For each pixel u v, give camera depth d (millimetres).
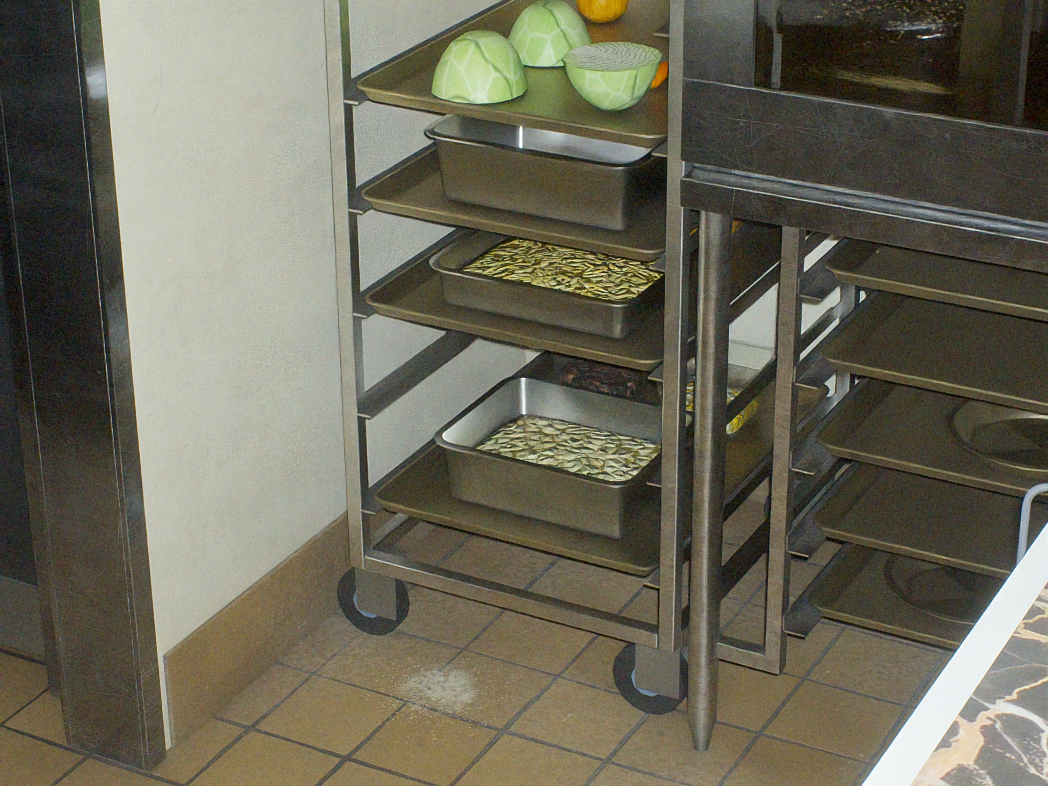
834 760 3214
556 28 3225
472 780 3179
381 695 3371
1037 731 1678
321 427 3448
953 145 2671
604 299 3112
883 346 3041
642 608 3583
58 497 3079
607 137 2949
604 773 3191
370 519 3617
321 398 3432
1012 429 3080
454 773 3194
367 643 3499
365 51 3348
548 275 3244
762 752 3233
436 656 3464
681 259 2951
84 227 2872
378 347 3550
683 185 2872
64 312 2944
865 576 3225
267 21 3114
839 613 3093
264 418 3304
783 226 2866
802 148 2764
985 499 3169
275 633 3431
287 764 3217
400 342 3608
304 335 3355
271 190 3203
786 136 2768
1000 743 1665
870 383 3168
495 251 3342
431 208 3113
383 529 3473
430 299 3287
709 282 2926
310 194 3294
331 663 3449
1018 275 2941
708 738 3226
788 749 3239
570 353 3107
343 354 3274
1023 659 1765
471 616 3566
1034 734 1675
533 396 3530
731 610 3575
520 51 3236
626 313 3121
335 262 3390
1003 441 3049
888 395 3186
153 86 2920
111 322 2920
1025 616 1821
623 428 3471
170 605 3187
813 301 3697
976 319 3116
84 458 3028
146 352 3020
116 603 3104
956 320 3114
